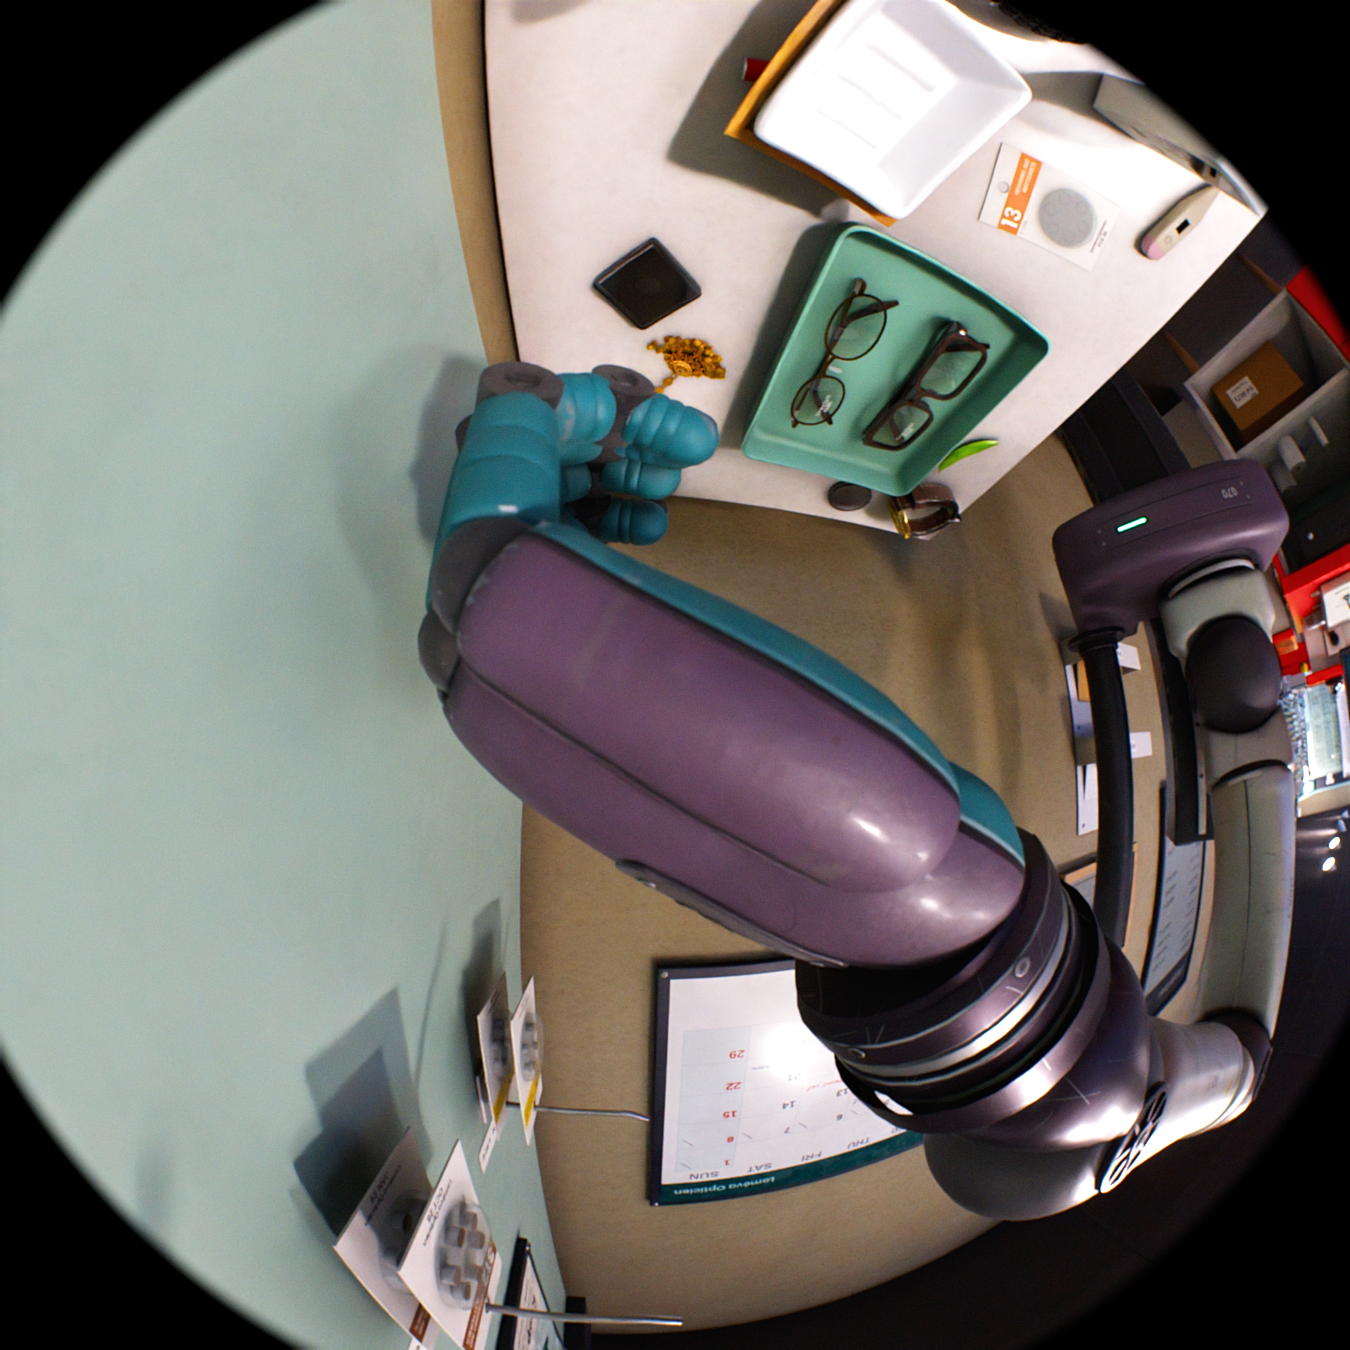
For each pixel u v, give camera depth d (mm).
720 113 76
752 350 238
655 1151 306
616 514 112
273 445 55
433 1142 91
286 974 58
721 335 228
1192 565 174
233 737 55
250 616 59
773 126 63
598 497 109
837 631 500
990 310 154
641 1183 295
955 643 521
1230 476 111
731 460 357
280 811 68
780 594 502
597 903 397
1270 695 105
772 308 201
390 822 122
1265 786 90
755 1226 271
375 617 111
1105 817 315
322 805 85
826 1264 225
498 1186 130
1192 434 489
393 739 126
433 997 133
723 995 373
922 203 103
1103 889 291
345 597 94
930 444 287
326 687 89
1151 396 595
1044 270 108
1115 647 339
